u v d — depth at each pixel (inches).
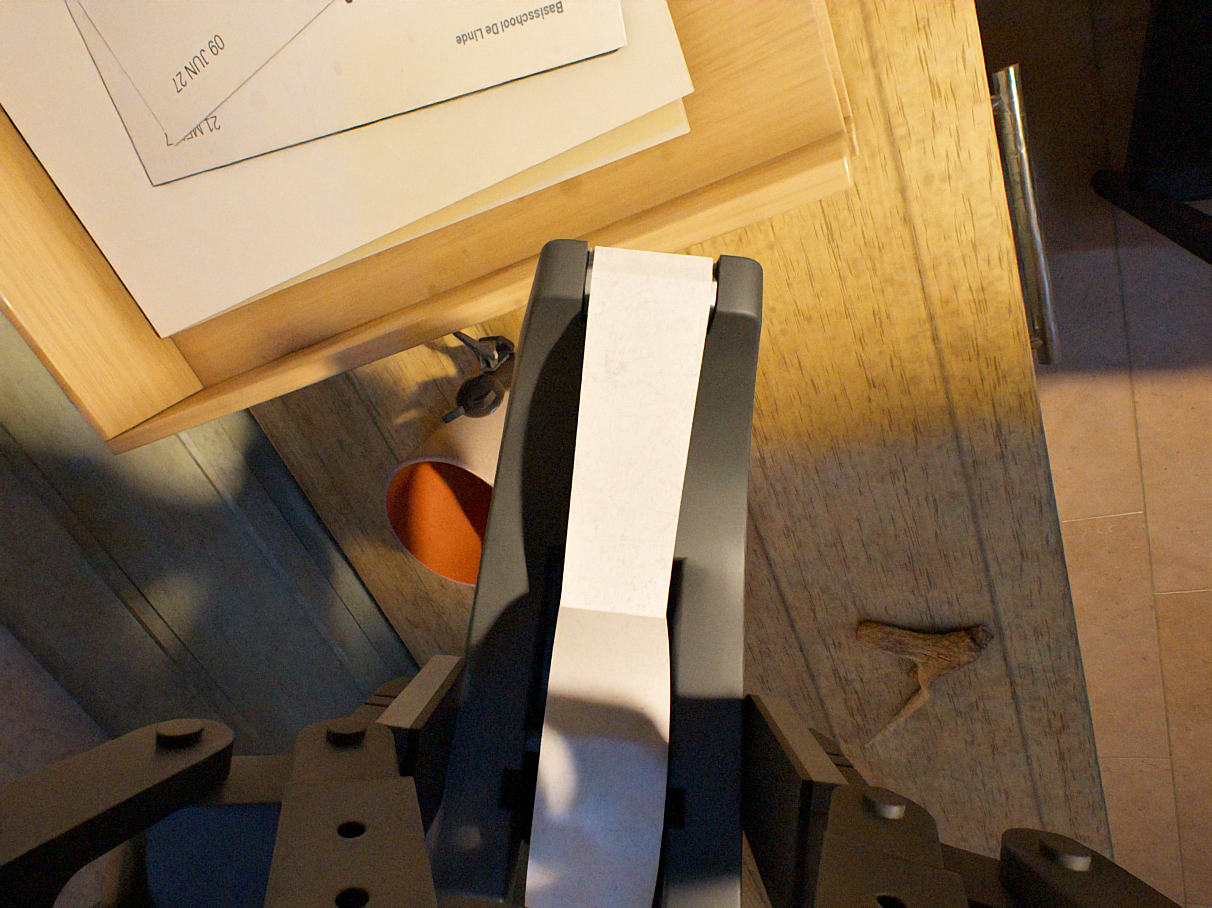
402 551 18.73
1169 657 46.95
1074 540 44.94
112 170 11.23
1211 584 43.48
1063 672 13.87
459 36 8.27
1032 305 14.09
